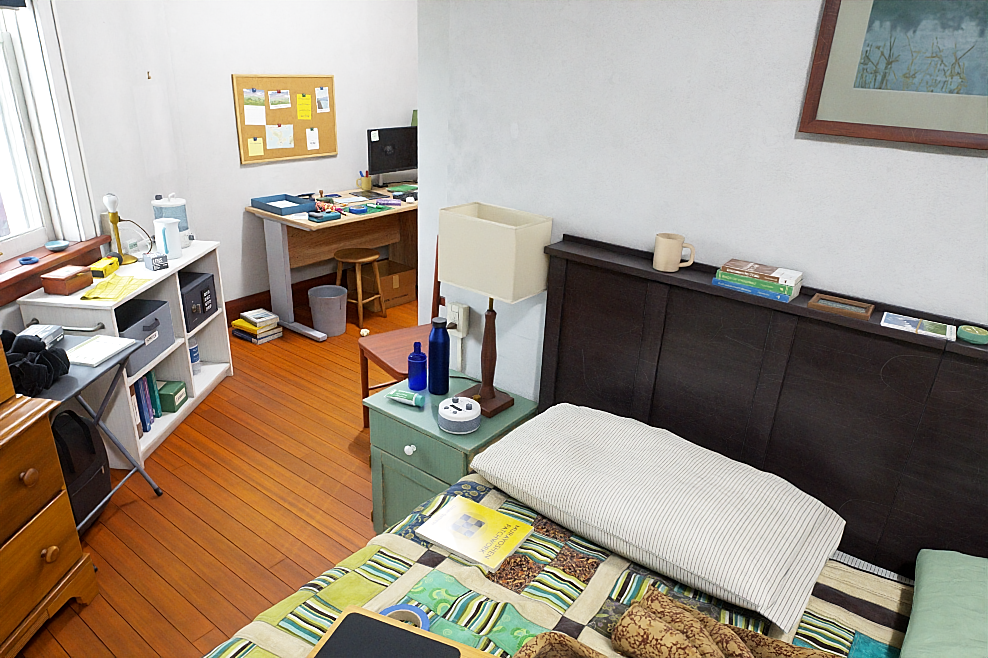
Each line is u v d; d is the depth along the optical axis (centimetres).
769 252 168.3
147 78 333.9
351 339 416.5
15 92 263.1
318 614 135.7
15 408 182.0
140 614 210.9
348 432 315.8
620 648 127.7
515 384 234.3
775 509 148.3
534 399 230.9
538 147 200.7
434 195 317.7
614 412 200.8
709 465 160.0
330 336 418.8
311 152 439.6
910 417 151.1
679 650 120.2
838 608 142.5
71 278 258.0
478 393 224.0
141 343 240.3
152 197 344.9
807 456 168.3
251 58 390.3
